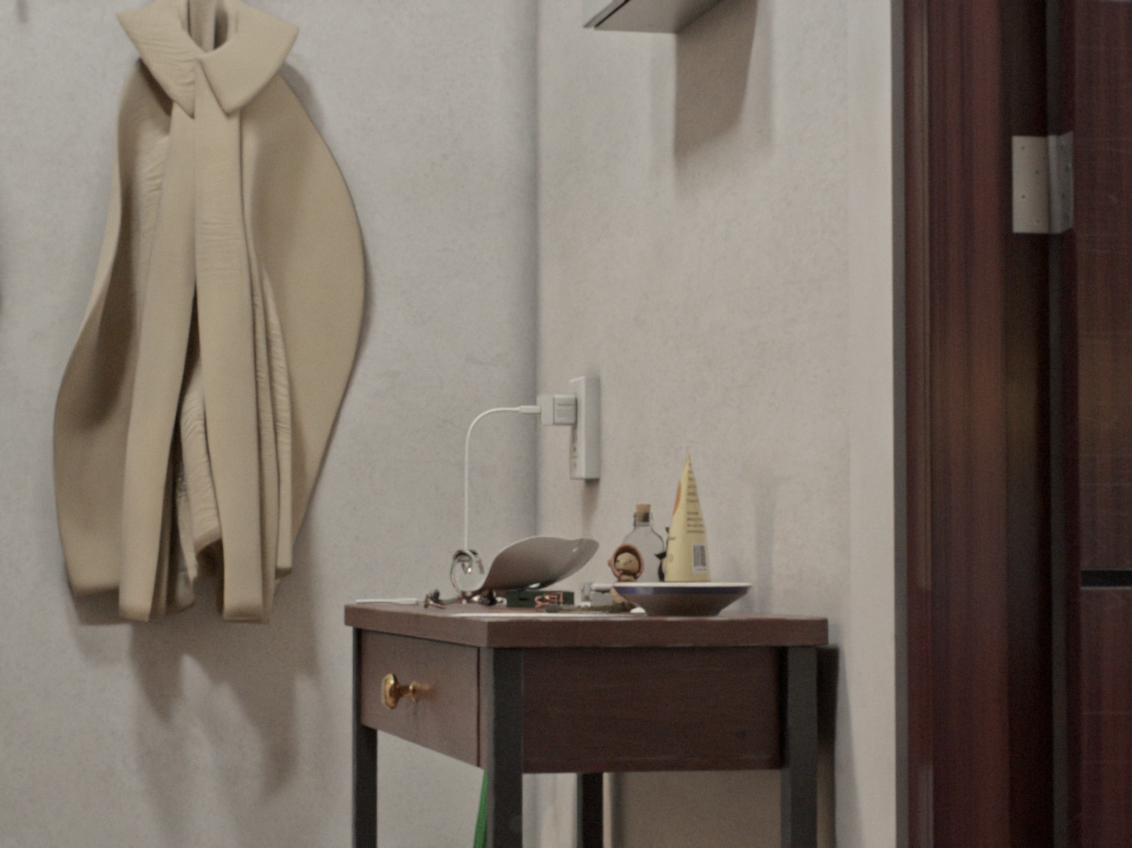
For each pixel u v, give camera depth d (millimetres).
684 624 2249
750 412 2540
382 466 3408
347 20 3427
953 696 2101
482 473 3435
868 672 2211
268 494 3266
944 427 2110
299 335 3388
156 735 3330
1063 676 2143
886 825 2165
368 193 3422
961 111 2127
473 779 3413
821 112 2346
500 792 2216
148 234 3283
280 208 3377
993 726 2107
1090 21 2119
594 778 3000
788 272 2431
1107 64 2119
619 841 3006
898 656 2153
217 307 3238
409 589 3408
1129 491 2104
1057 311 2158
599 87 3139
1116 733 2093
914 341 2144
